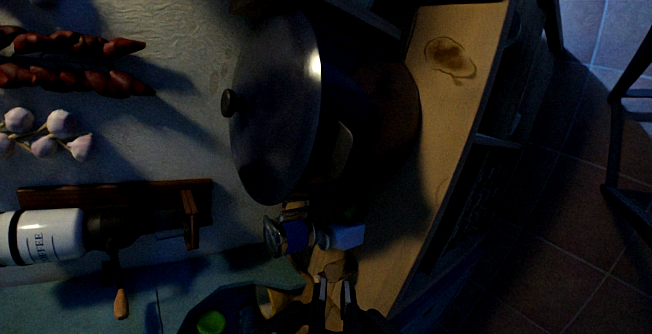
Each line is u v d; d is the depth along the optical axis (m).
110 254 0.361
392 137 0.331
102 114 0.395
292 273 0.659
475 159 0.533
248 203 0.678
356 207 0.428
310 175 0.279
